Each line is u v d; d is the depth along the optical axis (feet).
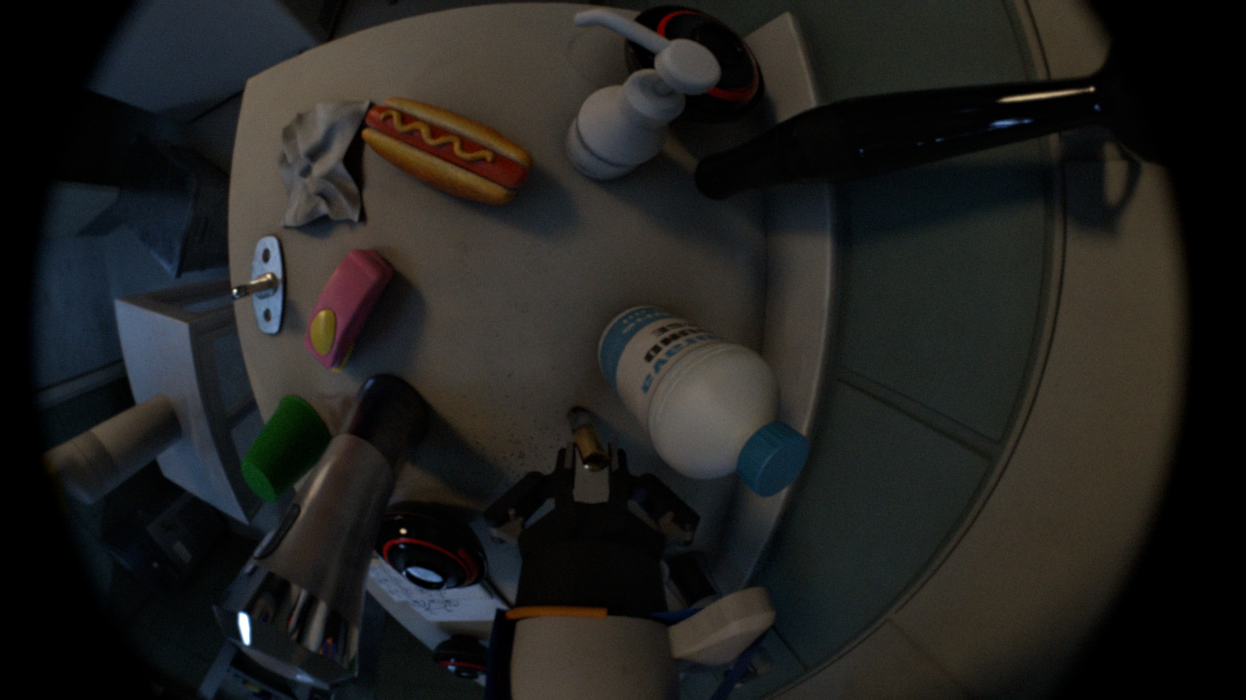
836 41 0.500
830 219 0.755
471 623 1.169
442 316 0.830
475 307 0.852
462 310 0.843
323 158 0.556
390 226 0.727
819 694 0.476
